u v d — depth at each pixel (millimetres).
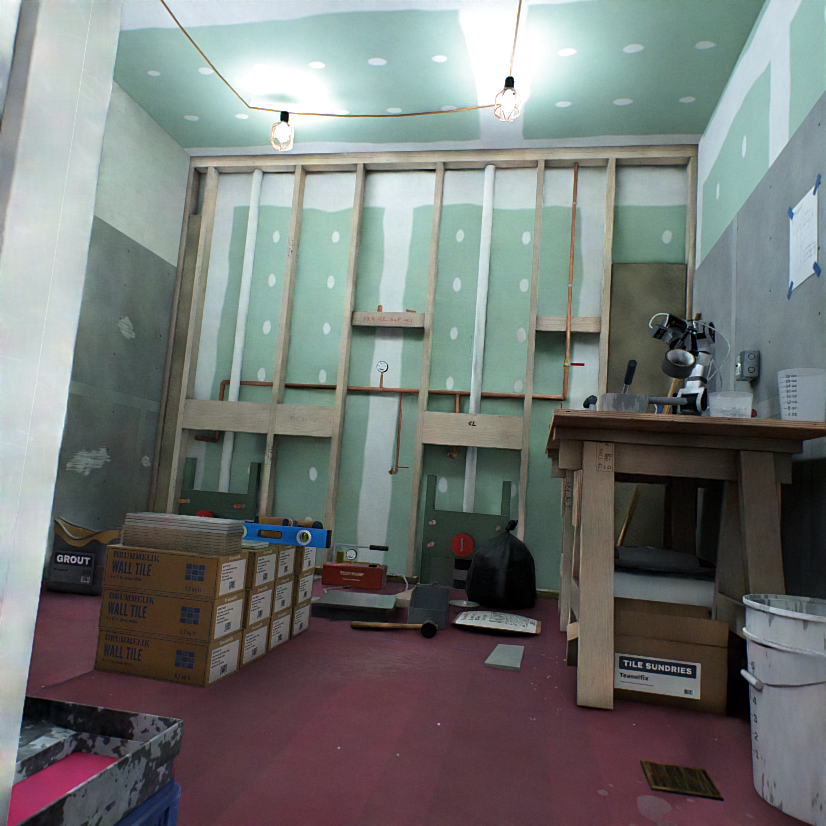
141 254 3763
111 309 3527
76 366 3285
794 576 1978
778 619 1211
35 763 732
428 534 3626
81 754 789
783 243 2220
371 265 4073
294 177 4253
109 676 1647
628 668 1781
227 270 4253
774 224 2318
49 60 437
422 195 4072
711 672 1736
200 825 987
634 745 1450
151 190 3846
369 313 3922
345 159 4031
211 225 4215
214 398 4148
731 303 2797
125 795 675
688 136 3581
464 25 2860
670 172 3807
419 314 3864
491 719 1547
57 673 1640
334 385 3965
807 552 1893
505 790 1181
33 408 460
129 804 683
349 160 4026
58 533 2672
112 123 3474
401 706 1590
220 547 1700
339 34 2979
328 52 3110
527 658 2155
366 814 1058
